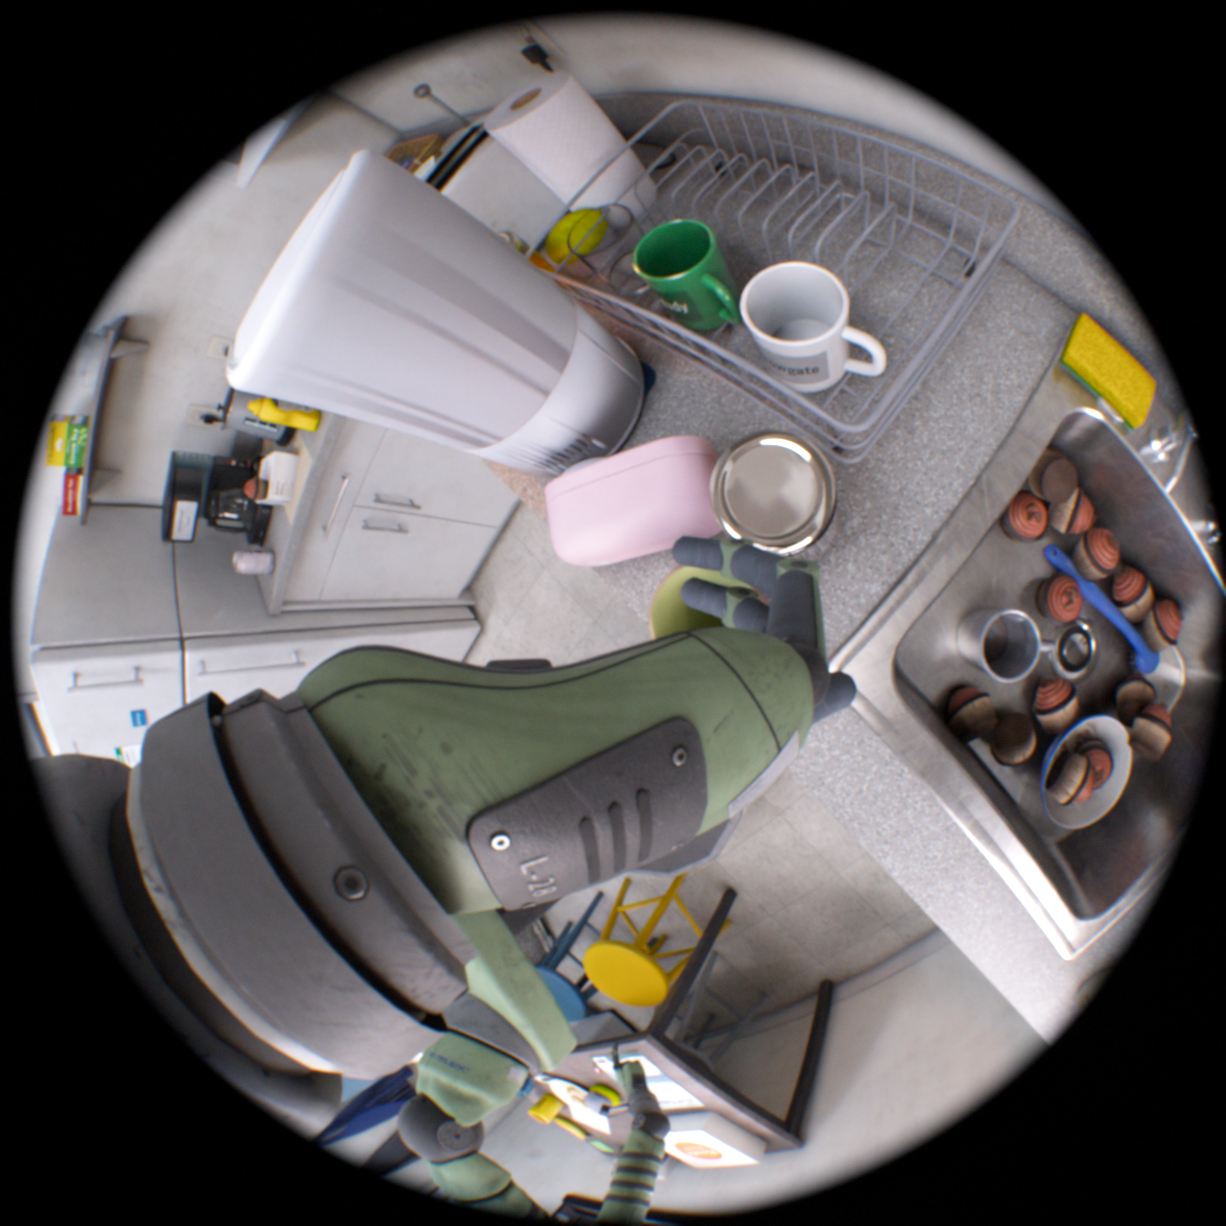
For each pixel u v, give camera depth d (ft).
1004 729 1.272
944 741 1.146
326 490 3.222
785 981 4.062
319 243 0.448
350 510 3.569
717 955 4.501
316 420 2.780
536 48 0.795
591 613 5.143
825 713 0.499
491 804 0.179
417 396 0.882
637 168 1.223
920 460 1.073
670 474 1.136
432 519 4.451
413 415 0.953
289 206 2.081
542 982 1.577
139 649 2.124
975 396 0.956
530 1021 1.400
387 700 0.174
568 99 0.799
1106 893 0.716
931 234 0.906
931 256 0.930
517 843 0.182
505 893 0.195
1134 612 0.927
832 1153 1.367
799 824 4.057
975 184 0.528
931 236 0.909
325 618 3.996
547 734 0.202
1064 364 0.745
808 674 0.299
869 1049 2.377
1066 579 1.111
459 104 1.511
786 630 0.352
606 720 0.217
